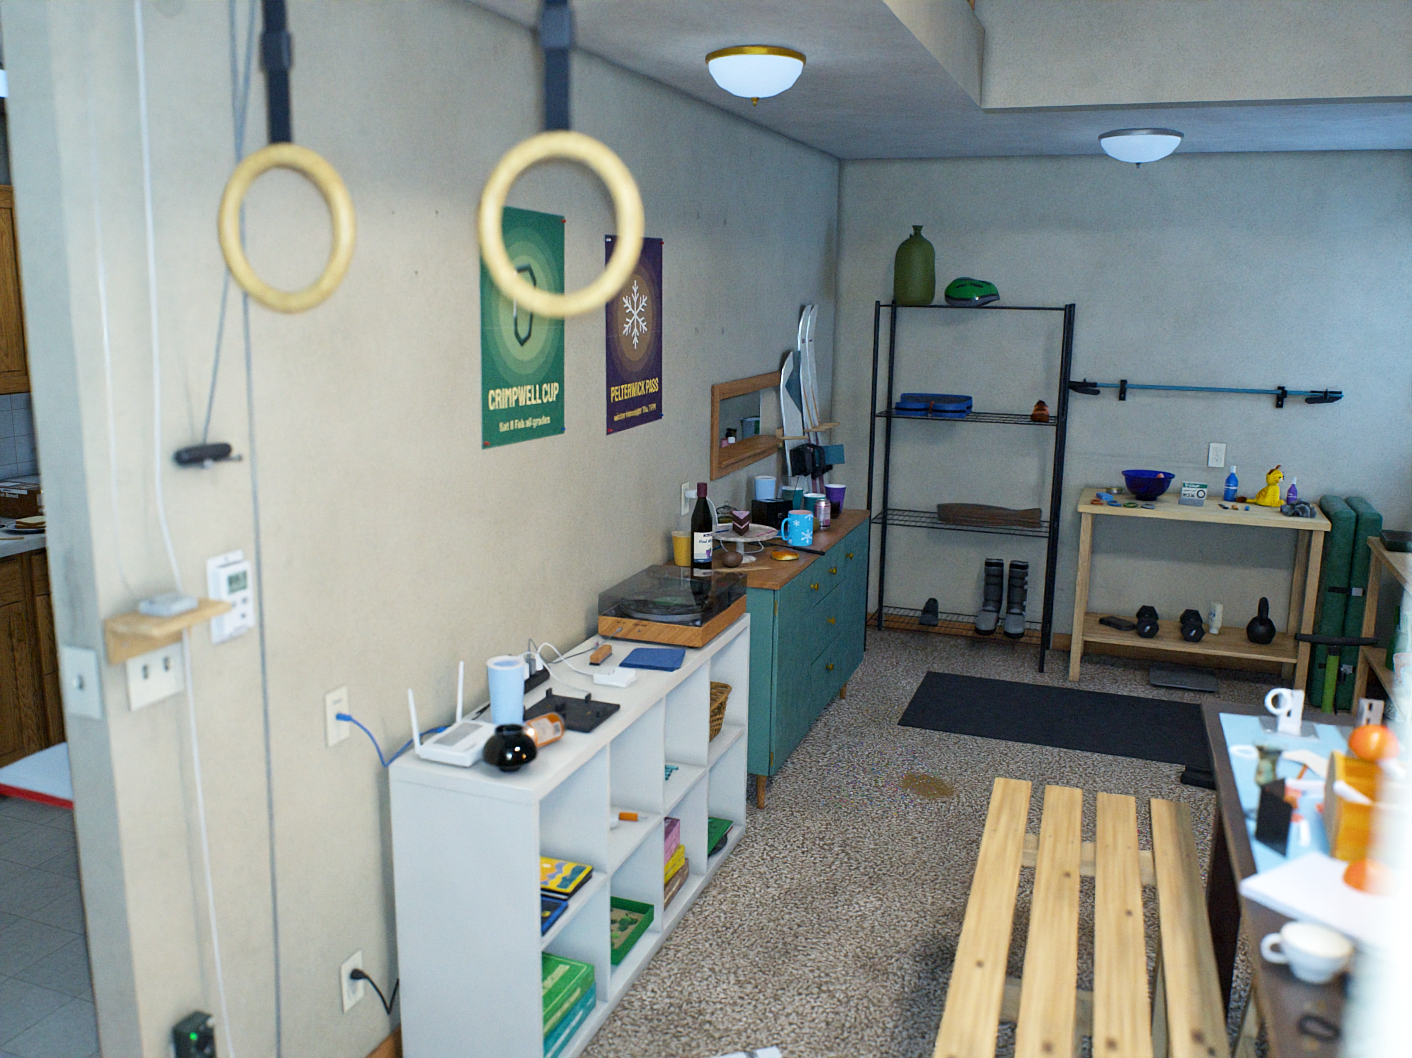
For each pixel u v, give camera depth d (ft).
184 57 6.314
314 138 7.357
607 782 9.297
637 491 12.671
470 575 9.569
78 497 5.999
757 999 9.951
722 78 10.527
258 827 7.390
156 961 6.656
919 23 9.976
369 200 7.930
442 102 8.638
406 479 8.611
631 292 12.086
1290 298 17.584
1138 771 14.768
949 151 18.159
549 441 10.672
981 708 16.895
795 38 10.008
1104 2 13.071
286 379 7.304
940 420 19.783
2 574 13.178
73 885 11.618
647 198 12.283
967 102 13.324
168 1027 6.781
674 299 13.215
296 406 7.413
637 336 12.321
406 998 8.838
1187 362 18.257
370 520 8.241
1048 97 13.459
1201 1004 6.530
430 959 8.683
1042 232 18.668
